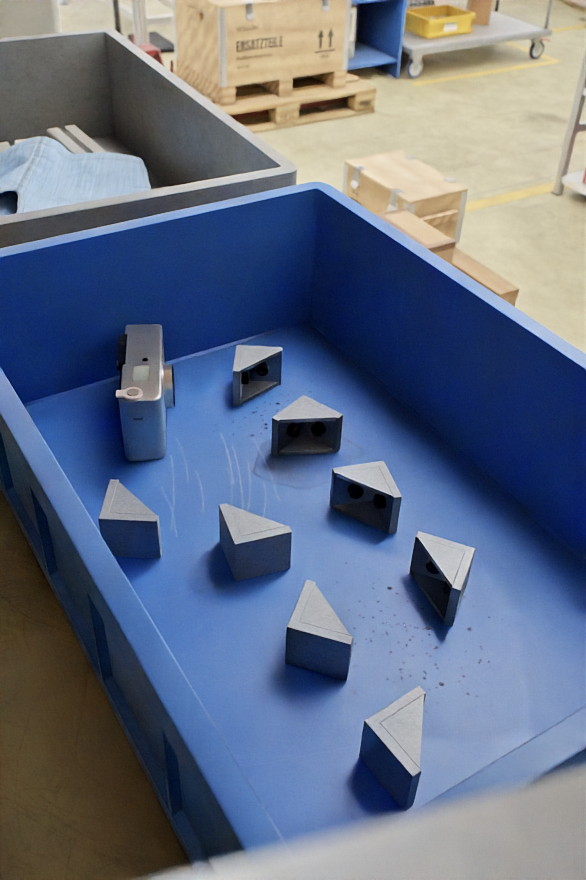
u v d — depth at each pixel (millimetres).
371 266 828
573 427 659
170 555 685
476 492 754
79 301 797
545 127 5019
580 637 635
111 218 830
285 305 934
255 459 778
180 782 489
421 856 83
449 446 802
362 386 871
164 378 786
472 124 5018
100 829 527
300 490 748
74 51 1284
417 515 729
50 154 1152
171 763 474
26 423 560
